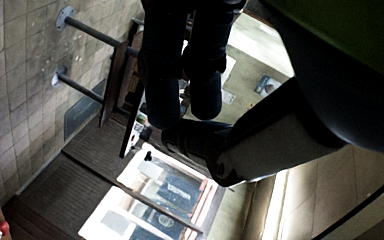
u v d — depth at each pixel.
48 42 2.171
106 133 3.860
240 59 3.767
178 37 0.117
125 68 2.316
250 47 3.856
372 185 1.505
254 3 7.431
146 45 0.119
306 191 2.367
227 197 3.753
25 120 2.405
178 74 0.131
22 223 2.628
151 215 3.425
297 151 0.071
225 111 4.306
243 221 3.566
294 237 2.107
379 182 1.452
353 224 1.435
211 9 0.116
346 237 1.457
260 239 2.756
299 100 0.066
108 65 3.551
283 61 3.925
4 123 2.124
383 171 1.465
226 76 3.608
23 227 2.605
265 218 2.966
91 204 3.129
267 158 0.081
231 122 4.376
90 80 3.294
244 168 0.092
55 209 2.942
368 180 1.571
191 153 0.124
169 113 0.132
